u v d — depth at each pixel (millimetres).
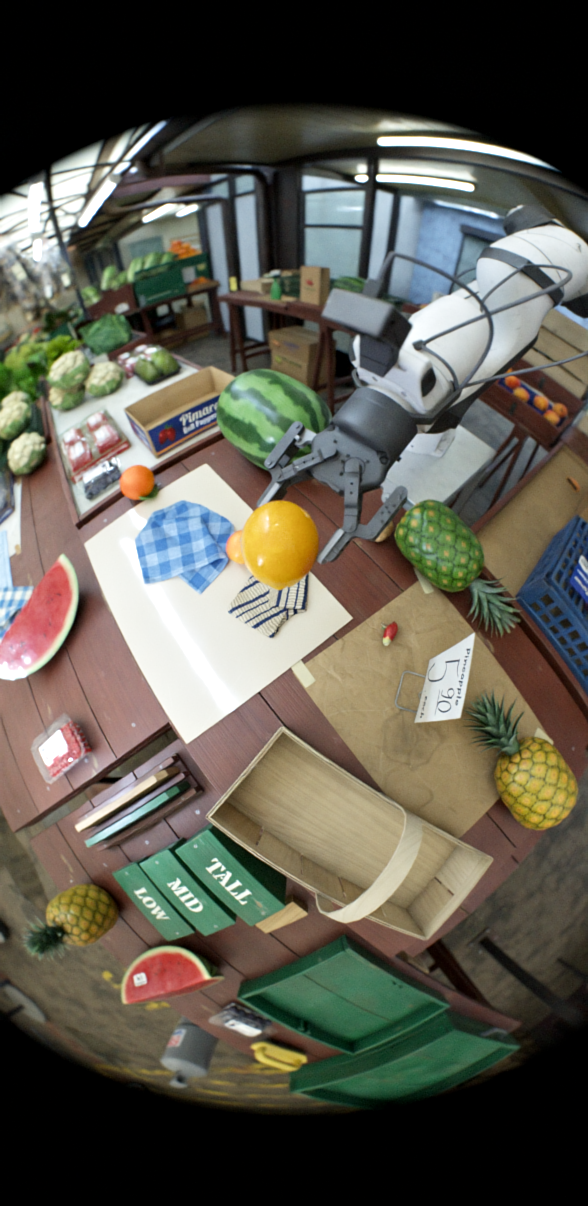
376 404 226
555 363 168
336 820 385
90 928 250
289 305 1324
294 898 394
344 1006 260
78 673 523
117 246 2504
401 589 529
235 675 469
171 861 366
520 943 694
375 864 354
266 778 411
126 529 577
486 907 863
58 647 518
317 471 277
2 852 862
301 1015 247
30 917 692
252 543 265
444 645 488
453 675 342
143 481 556
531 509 642
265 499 297
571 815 1011
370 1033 199
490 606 452
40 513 693
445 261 2535
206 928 314
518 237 95
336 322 130
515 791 318
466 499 935
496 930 780
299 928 373
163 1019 485
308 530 267
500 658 478
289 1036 207
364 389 232
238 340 1992
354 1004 263
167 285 1848
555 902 780
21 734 463
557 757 312
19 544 652
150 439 627
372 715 448
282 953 345
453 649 370
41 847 394
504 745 363
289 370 2079
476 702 424
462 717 442
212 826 392
